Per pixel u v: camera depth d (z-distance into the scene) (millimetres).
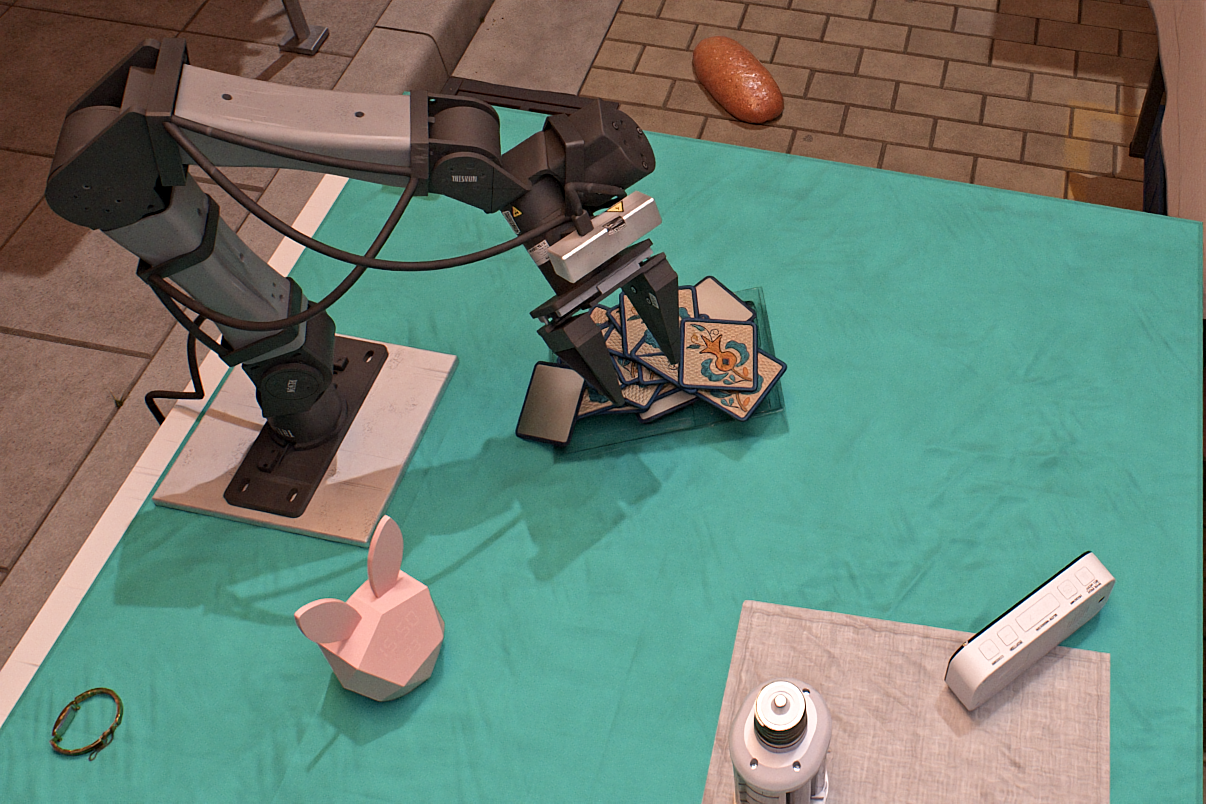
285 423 1151
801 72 2910
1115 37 3034
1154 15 2370
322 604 938
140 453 2056
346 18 2805
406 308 1320
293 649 1074
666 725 1042
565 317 1040
